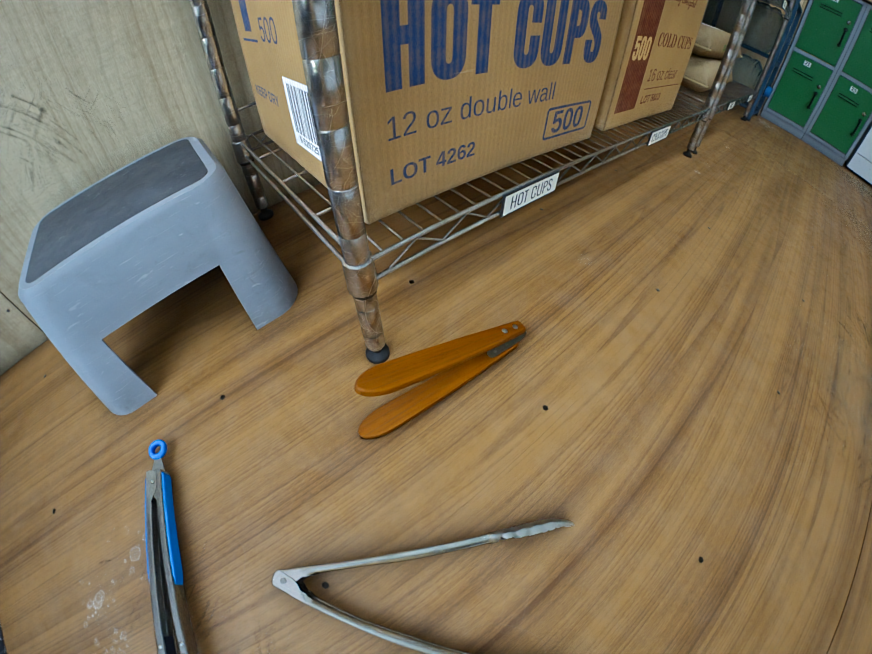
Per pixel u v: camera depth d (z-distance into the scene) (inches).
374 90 10.17
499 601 11.54
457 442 15.62
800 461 13.68
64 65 10.94
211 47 15.08
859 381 16.30
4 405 15.29
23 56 9.00
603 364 17.95
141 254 12.84
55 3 8.55
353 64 9.11
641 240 24.31
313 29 6.39
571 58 14.18
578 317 19.84
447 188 15.56
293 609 11.17
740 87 43.91
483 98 13.09
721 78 26.45
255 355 18.30
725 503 13.03
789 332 19.11
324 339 18.95
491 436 15.77
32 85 10.26
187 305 20.51
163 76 15.33
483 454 15.27
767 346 18.43
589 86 16.47
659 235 24.82
